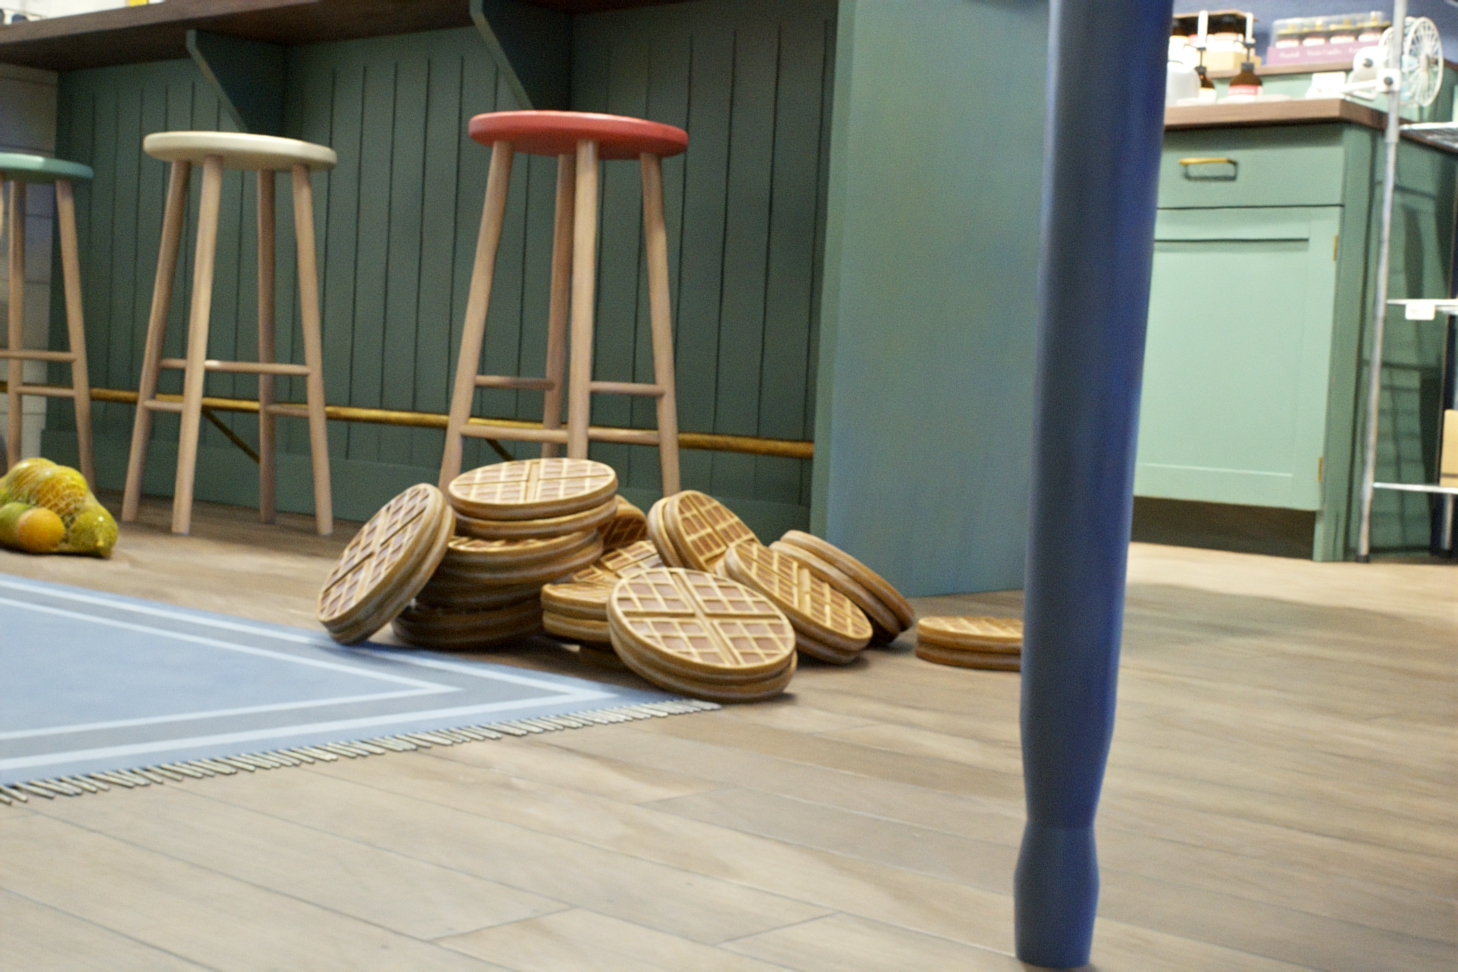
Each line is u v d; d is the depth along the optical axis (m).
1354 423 4.117
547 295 3.443
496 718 1.669
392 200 3.707
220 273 4.054
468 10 3.411
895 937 1.071
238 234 4.014
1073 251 1.006
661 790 1.426
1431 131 4.265
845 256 2.725
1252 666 2.311
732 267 3.173
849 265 2.733
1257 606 3.042
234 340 4.025
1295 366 4.071
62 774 1.356
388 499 3.700
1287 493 4.075
